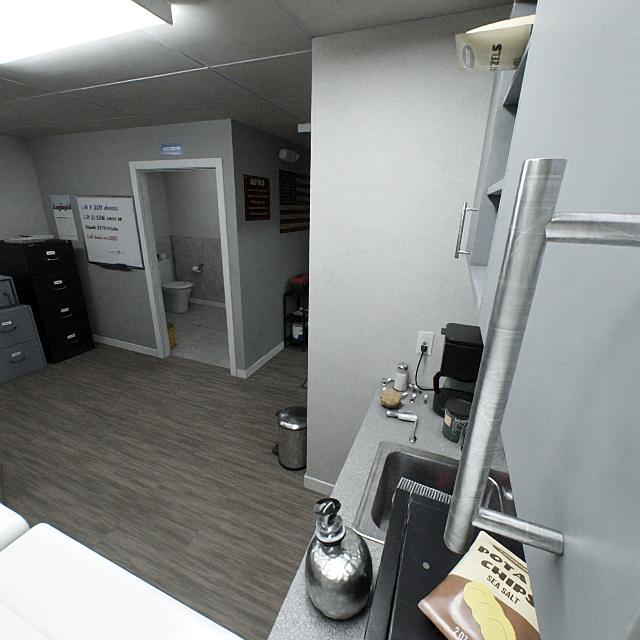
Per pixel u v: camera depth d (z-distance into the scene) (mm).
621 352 114
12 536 209
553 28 302
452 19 1145
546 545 134
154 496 2026
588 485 122
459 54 655
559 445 153
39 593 169
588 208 161
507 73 801
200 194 5183
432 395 1522
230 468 2255
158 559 1668
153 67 1648
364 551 711
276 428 2667
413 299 1494
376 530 880
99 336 4164
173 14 1176
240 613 1454
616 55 154
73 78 1812
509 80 804
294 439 2157
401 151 1332
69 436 2523
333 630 672
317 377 1830
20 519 218
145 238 3364
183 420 2740
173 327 4027
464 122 1222
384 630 457
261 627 1407
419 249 1419
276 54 1488
